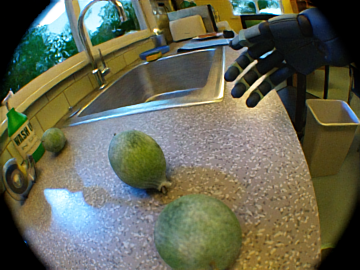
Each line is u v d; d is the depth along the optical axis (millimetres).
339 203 704
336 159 800
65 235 133
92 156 243
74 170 227
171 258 67
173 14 1234
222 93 281
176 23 1109
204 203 84
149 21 1231
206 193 147
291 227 95
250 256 91
